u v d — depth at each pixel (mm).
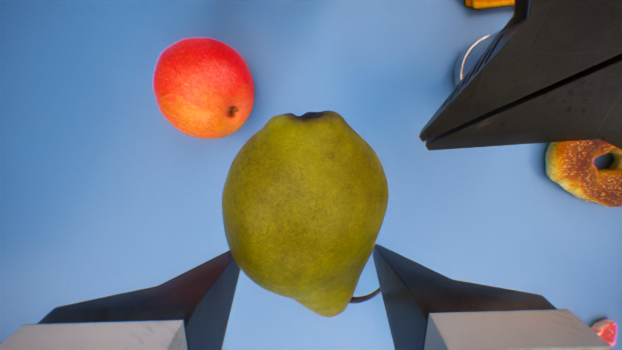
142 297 83
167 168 267
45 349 62
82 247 275
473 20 258
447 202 282
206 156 267
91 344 64
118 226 273
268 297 290
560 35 66
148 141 263
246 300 289
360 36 256
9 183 264
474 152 276
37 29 246
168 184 269
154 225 274
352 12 253
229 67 197
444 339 66
